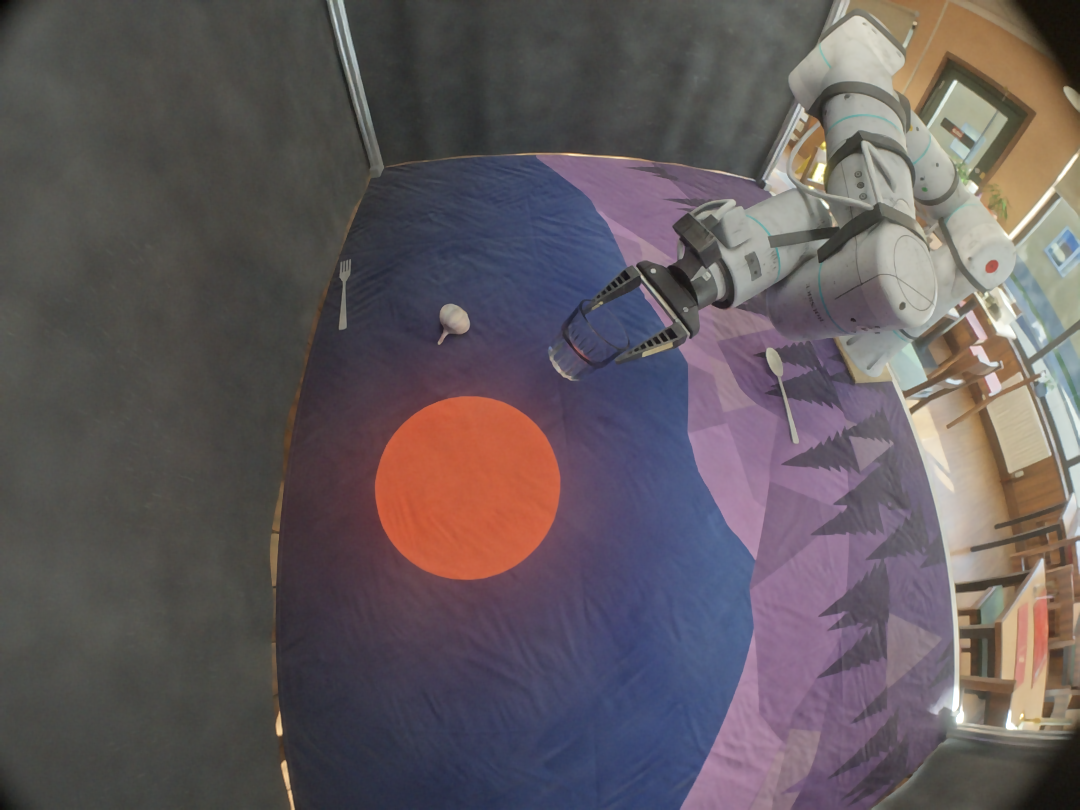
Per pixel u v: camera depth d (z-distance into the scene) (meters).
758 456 0.468
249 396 0.405
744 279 0.305
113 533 0.172
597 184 0.776
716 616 0.372
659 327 0.571
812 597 0.367
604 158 0.850
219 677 0.243
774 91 0.579
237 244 0.355
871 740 0.233
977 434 1.282
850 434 0.479
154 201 0.203
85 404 0.156
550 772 0.292
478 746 0.310
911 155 0.229
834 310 0.255
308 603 0.382
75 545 0.130
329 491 0.451
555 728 0.320
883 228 0.177
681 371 0.532
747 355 0.549
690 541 0.419
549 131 0.790
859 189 0.196
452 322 0.517
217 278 0.321
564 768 0.294
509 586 0.401
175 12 0.119
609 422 0.495
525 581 0.404
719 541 0.416
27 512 0.092
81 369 0.151
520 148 0.835
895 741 0.214
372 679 0.344
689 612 0.378
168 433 0.252
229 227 0.334
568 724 0.322
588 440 0.483
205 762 0.168
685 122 0.732
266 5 0.244
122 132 0.137
